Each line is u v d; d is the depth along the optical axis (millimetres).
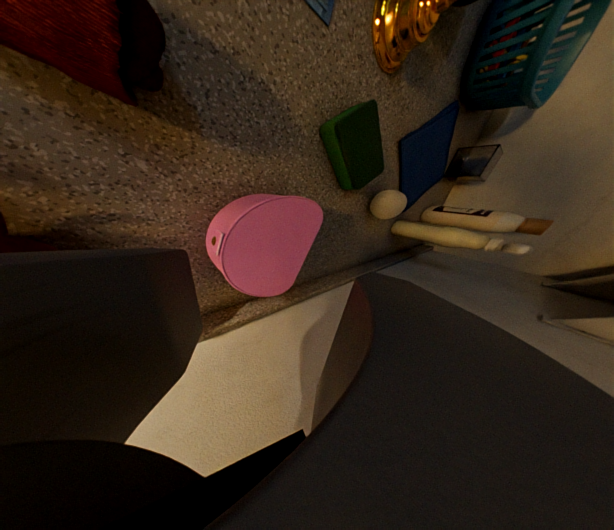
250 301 264
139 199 137
